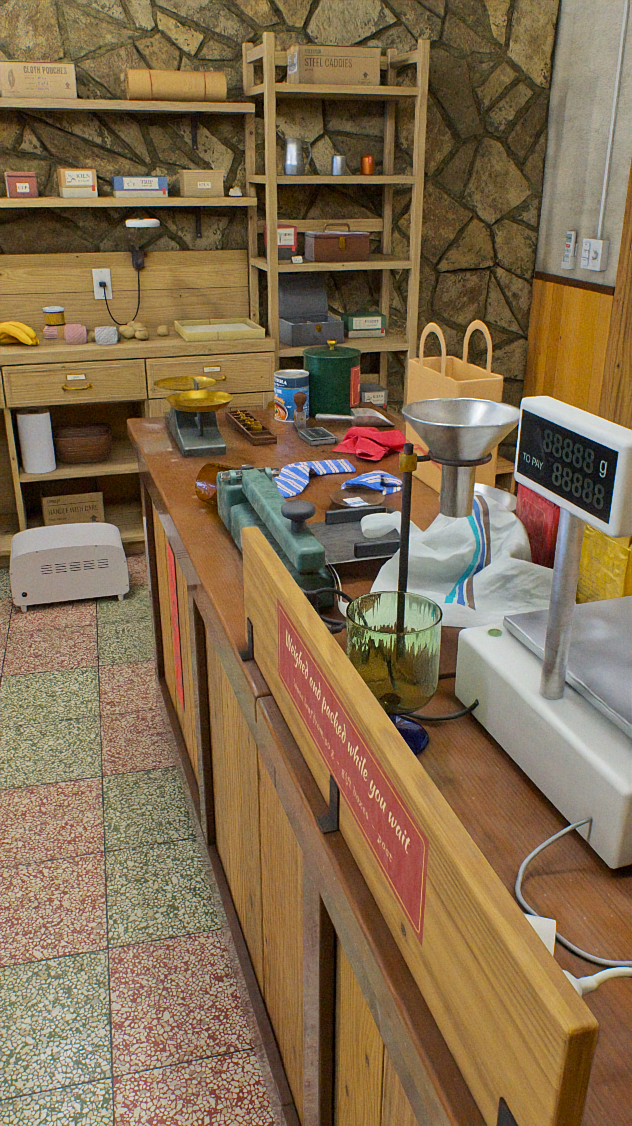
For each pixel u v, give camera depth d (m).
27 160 3.512
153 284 3.802
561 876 0.829
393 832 0.725
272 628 1.062
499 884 0.590
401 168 3.959
